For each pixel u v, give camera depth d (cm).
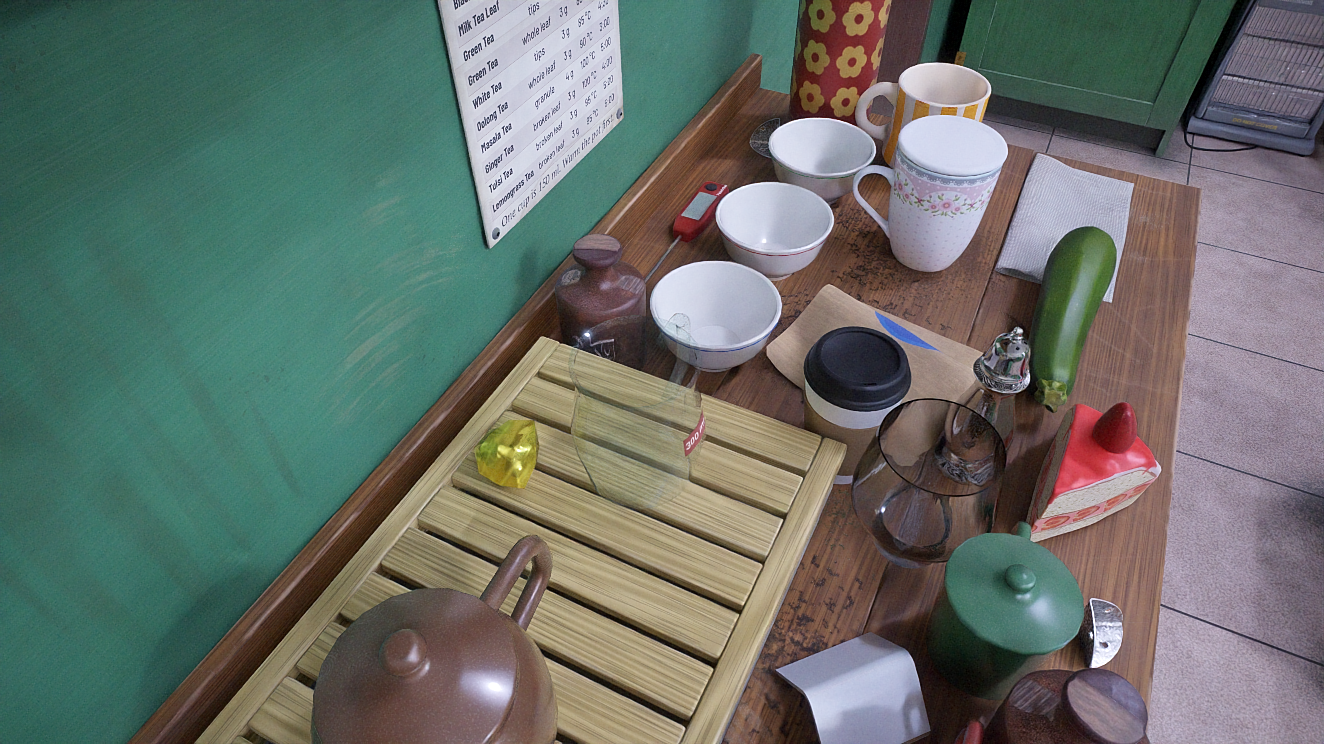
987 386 52.0
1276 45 208.2
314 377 47.4
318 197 43.3
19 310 31.7
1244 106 220.0
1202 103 221.9
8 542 34.2
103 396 35.9
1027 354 50.5
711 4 80.7
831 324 64.8
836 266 74.7
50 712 38.6
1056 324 63.6
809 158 83.5
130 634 41.4
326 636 44.5
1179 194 81.5
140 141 33.8
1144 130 219.9
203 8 34.4
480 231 57.6
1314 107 213.2
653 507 49.9
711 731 40.9
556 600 45.8
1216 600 132.4
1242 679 123.6
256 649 47.9
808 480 51.1
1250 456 151.7
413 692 32.4
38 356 32.9
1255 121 219.1
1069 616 43.7
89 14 30.6
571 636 44.4
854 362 51.7
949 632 46.0
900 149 67.4
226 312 40.4
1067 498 51.2
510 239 61.5
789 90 113.2
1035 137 226.1
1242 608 131.4
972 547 46.6
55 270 32.4
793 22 105.3
